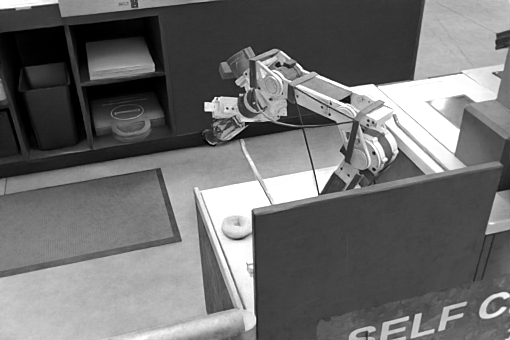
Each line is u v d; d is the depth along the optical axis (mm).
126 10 2514
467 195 1060
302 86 1122
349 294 1118
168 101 2811
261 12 2695
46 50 3141
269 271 1021
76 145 2866
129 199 2651
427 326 1250
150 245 2384
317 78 1156
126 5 2497
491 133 1191
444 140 1394
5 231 2475
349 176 1128
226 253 1444
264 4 2678
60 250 2361
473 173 1033
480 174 1040
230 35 2713
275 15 2722
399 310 1190
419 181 1009
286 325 1114
